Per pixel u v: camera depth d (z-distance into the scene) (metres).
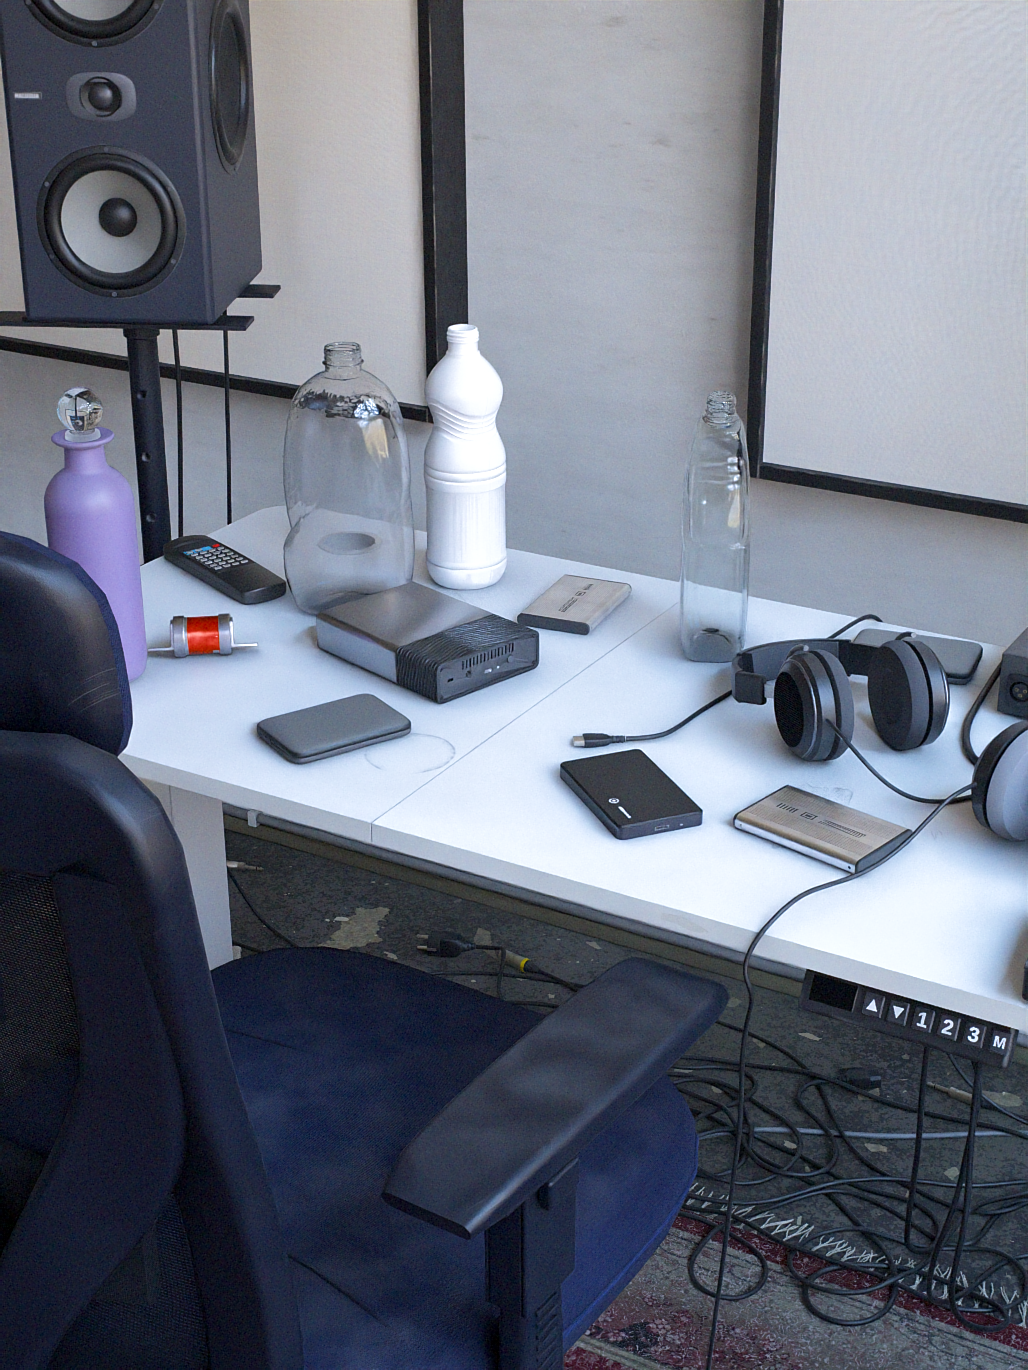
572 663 1.942
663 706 1.852
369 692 1.885
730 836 1.626
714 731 1.803
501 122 2.660
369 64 2.646
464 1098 1.372
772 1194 2.504
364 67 2.651
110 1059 1.201
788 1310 2.310
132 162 2.174
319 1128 1.688
